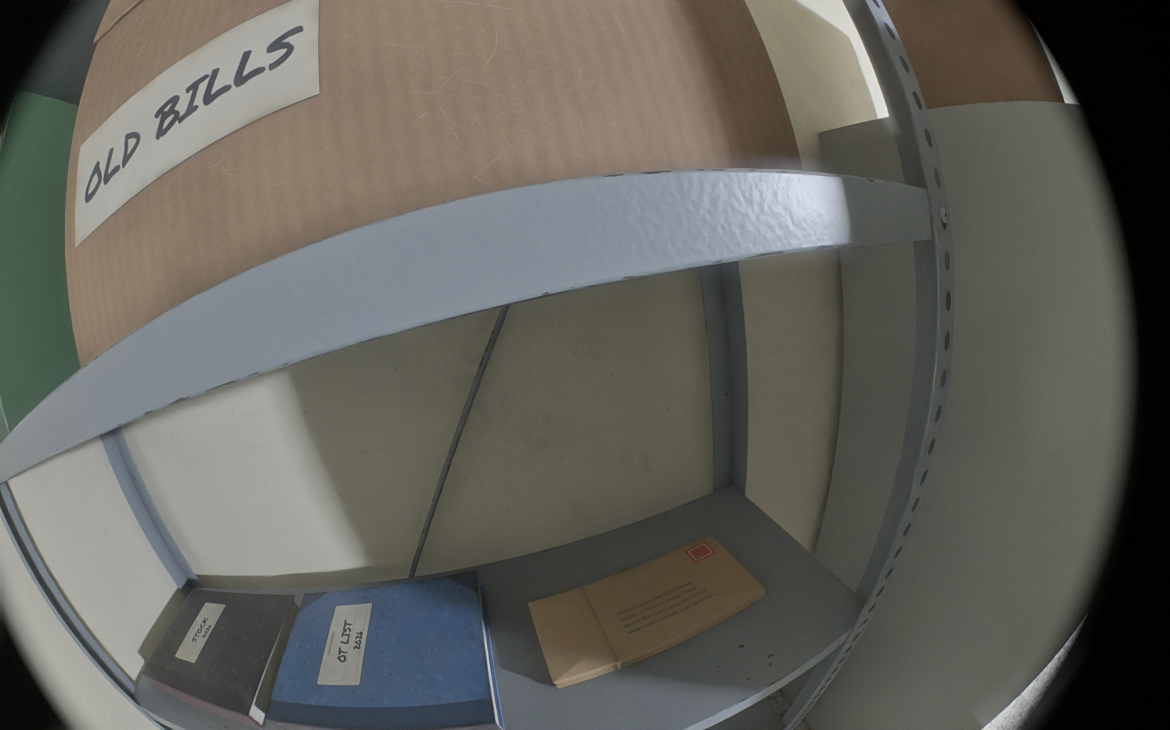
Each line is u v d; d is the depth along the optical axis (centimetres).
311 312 9.1
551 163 11.5
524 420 44.8
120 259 7.9
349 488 43.0
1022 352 16.4
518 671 29.3
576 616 33.9
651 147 12.0
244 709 18.5
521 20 9.9
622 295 43.4
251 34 7.3
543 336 43.0
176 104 7.1
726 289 42.6
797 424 53.4
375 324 9.6
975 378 24.6
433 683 25.8
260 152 9.1
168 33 5.5
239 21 6.9
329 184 10.0
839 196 11.1
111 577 22.3
